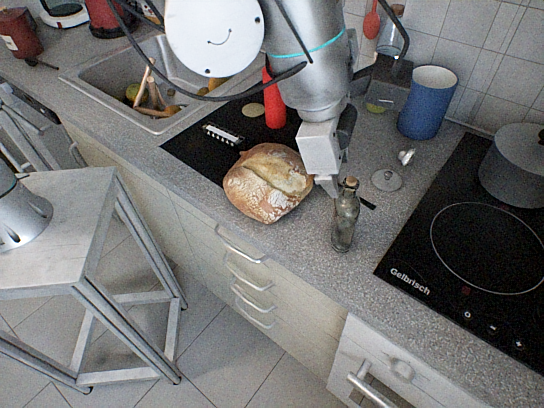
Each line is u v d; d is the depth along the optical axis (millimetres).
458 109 916
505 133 731
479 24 770
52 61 1212
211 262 1170
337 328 837
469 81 856
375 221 728
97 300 776
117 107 1016
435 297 609
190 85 1405
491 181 745
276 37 378
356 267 658
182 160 865
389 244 690
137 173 1071
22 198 748
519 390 517
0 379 1380
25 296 737
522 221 712
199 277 1422
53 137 1452
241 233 736
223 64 371
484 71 822
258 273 946
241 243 886
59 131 1319
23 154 1703
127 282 1647
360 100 1017
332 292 638
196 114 990
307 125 464
